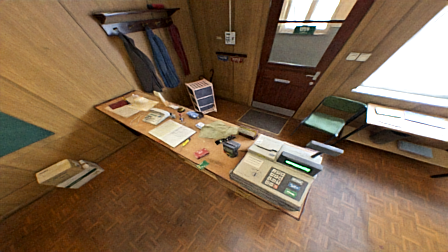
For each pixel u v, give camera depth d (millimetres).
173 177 1738
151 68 1782
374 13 1096
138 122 1288
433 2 943
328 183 1584
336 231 1258
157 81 1879
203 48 2237
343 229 1266
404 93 1490
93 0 1154
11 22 930
